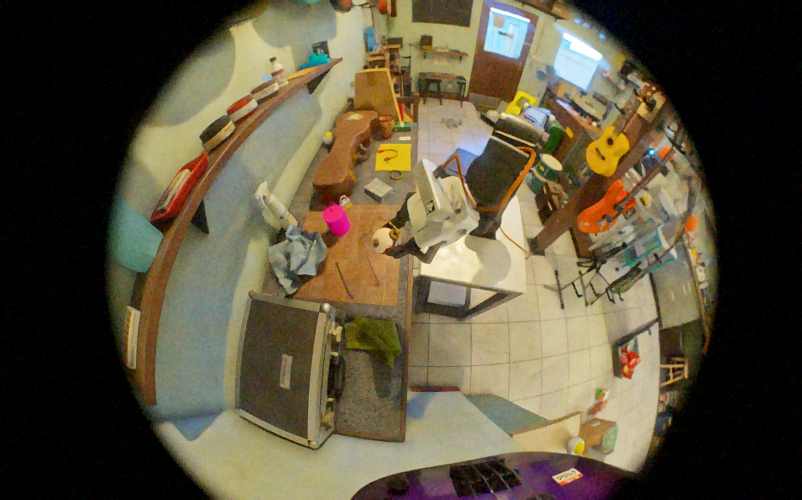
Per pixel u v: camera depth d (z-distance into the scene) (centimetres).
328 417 37.6
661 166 31.3
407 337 53.5
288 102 53.0
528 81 210.0
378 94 80.6
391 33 162.6
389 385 48.1
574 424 38.8
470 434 45.9
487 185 18.6
